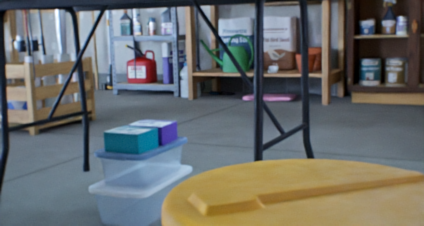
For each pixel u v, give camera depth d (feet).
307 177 2.400
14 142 10.050
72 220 5.854
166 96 16.018
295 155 8.426
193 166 7.950
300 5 5.884
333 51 14.954
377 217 1.888
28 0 5.749
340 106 13.149
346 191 2.185
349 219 1.877
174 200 2.139
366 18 14.064
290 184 2.203
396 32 13.392
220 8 16.231
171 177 5.928
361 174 2.422
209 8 16.387
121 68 18.138
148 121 6.172
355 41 13.868
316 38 15.103
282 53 14.843
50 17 19.124
